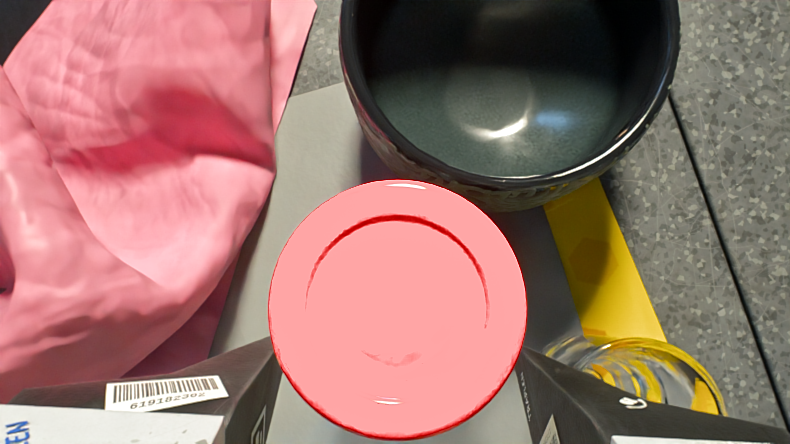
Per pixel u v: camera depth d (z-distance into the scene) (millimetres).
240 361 120
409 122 236
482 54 248
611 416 102
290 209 256
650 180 254
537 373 133
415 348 93
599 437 96
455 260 95
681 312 247
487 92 246
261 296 251
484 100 246
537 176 181
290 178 257
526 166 231
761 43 259
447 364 93
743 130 255
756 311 246
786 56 258
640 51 206
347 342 94
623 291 248
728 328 246
